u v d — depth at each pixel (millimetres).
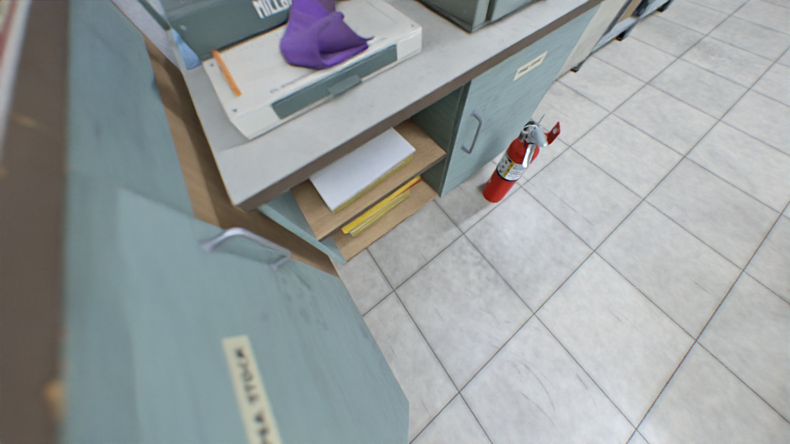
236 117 292
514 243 873
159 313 151
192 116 465
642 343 711
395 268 851
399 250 882
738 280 778
